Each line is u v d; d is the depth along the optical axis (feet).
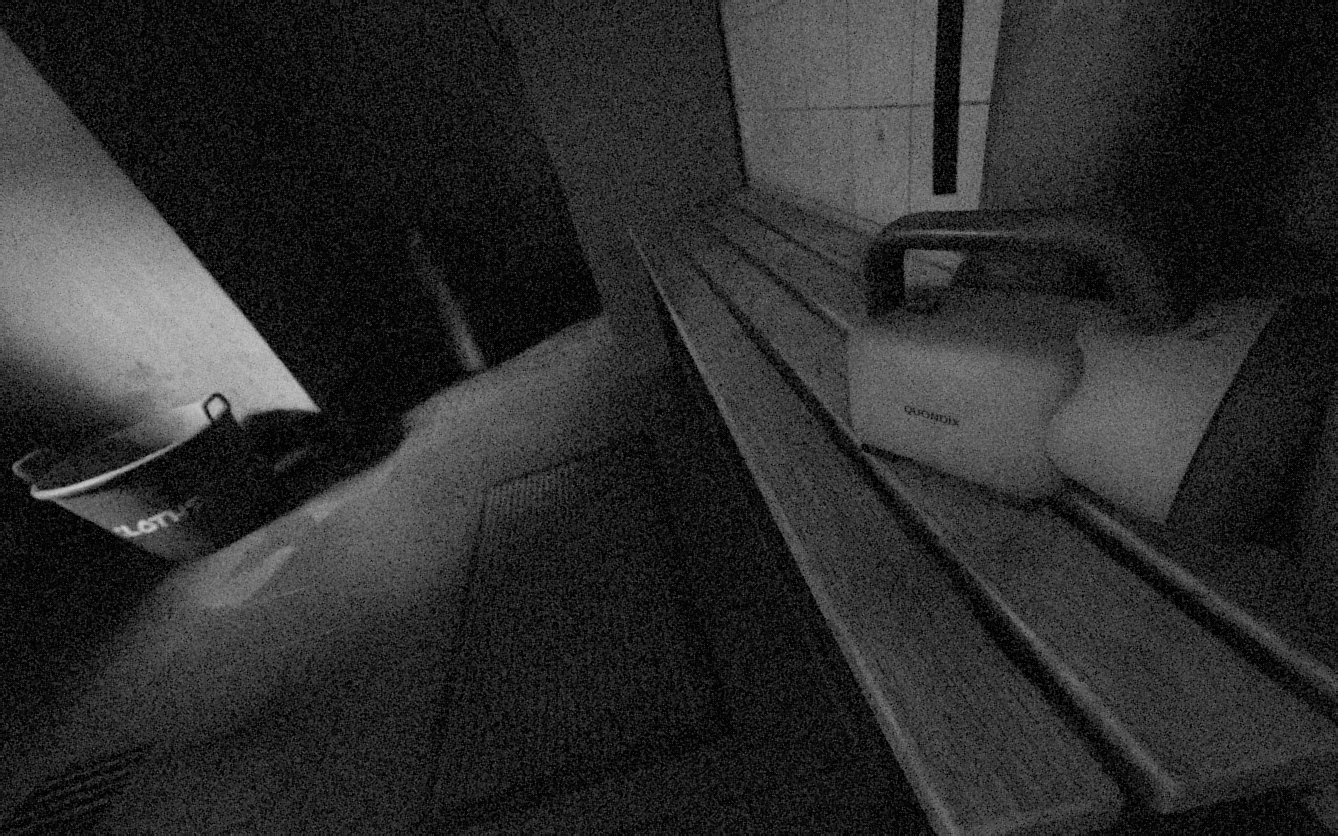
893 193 2.247
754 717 2.183
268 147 5.901
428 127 7.058
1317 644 0.707
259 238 5.233
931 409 0.982
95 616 4.141
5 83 3.715
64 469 4.303
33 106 3.791
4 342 4.541
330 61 6.564
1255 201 1.021
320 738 2.672
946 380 0.924
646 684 2.412
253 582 3.951
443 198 7.535
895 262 1.031
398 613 3.258
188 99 4.967
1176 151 0.948
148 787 2.734
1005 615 0.841
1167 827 1.569
